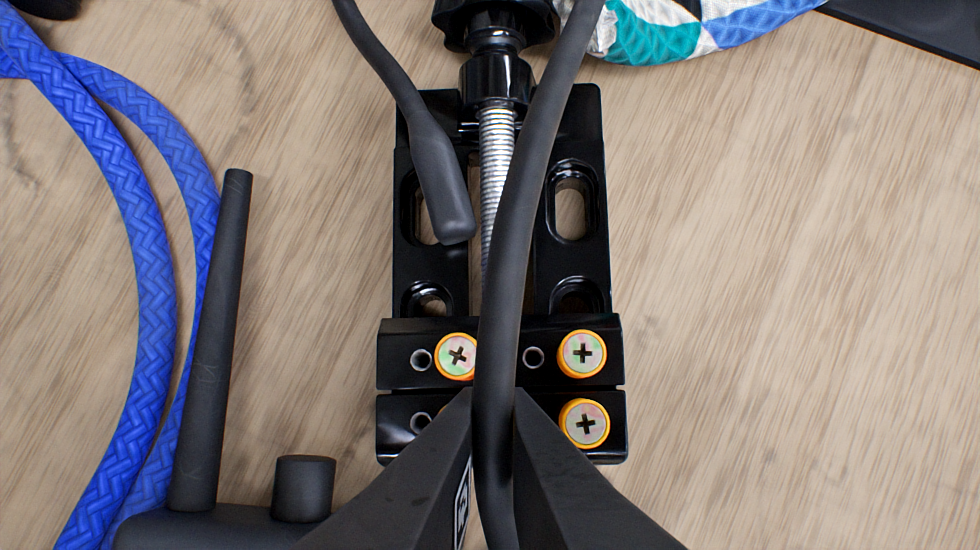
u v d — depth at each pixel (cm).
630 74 21.6
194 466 17.9
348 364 20.4
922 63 21.1
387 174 21.4
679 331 20.1
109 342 20.9
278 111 22.0
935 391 19.4
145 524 16.7
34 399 20.7
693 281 20.3
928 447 19.1
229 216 19.2
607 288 18.4
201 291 19.9
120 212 21.6
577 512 8.3
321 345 20.5
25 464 20.3
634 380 19.9
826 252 20.2
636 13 18.4
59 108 20.6
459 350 15.0
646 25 18.9
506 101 17.8
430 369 16.5
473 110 18.4
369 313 20.6
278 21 22.5
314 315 20.7
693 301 20.2
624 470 19.4
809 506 19.0
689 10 19.8
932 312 19.8
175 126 21.1
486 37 18.4
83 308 21.1
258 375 20.5
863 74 21.2
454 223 17.5
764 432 19.4
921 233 20.2
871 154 20.7
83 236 21.5
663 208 20.7
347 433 20.0
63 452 20.4
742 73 21.4
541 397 16.2
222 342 18.6
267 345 20.6
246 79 22.2
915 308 19.8
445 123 19.8
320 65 22.2
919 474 19.0
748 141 21.0
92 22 22.9
